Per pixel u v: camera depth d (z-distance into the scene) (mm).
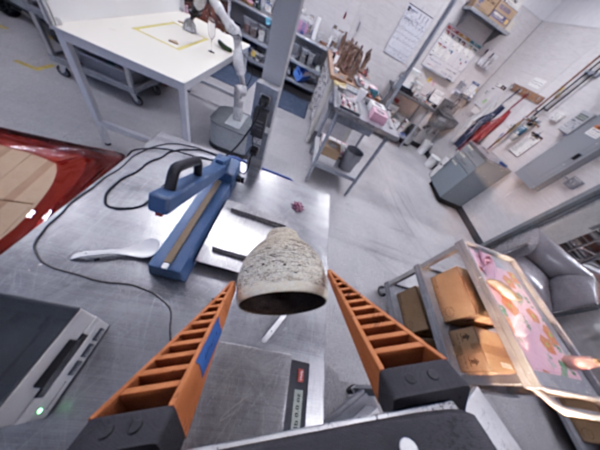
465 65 3710
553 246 2255
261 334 496
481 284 1044
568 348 992
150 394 90
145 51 1340
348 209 2434
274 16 520
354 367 1387
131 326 417
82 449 70
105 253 462
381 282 1937
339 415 1018
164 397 92
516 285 1176
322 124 2560
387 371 89
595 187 2138
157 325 433
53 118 1677
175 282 494
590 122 2247
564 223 2451
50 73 1962
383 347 102
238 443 73
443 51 3597
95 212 522
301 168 2583
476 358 1045
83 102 1898
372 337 108
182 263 469
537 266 2323
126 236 515
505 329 899
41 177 901
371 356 98
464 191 3299
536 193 2603
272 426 368
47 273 418
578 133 2312
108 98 2051
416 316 1462
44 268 421
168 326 439
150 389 90
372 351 100
